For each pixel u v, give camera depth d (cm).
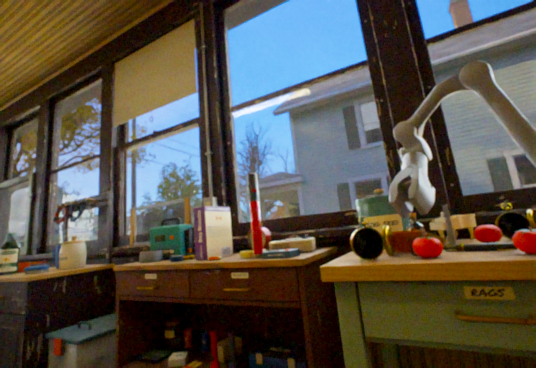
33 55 247.6
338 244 121.8
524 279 48.8
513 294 51.2
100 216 210.3
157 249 144.8
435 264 55.3
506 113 70.2
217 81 173.4
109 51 234.7
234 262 100.2
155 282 119.1
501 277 50.3
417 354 104.2
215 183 161.4
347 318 64.5
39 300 146.2
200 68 180.0
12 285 150.7
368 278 60.9
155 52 207.2
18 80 281.7
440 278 54.6
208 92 173.7
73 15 209.4
